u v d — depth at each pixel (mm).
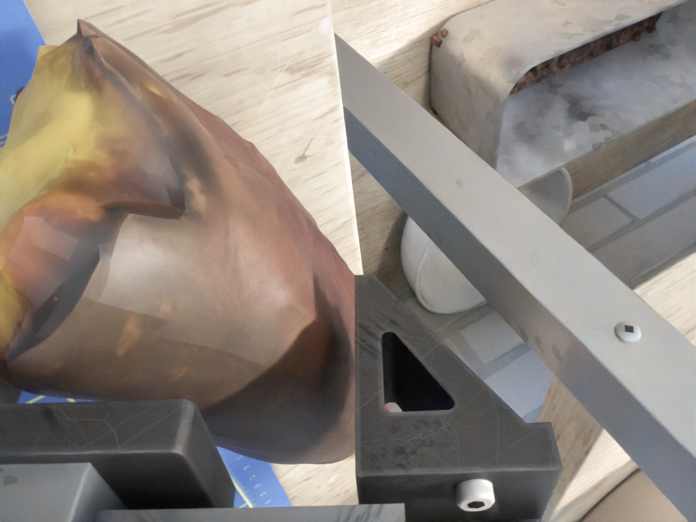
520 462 90
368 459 91
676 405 202
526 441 92
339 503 377
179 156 95
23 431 70
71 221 78
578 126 580
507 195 275
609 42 630
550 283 240
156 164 92
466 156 295
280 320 109
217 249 95
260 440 125
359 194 617
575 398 252
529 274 244
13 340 82
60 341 79
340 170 179
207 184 97
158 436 68
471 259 274
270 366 110
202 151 100
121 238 80
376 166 329
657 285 240
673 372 210
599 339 222
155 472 71
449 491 94
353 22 475
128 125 91
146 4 119
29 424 70
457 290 742
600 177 862
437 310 692
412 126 314
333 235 197
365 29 485
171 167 93
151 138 92
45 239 76
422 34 519
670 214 844
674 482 206
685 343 217
